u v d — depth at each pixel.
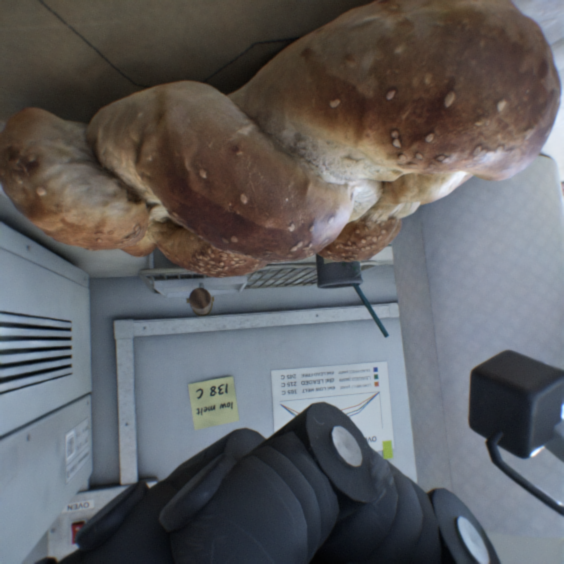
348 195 0.148
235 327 0.640
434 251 0.269
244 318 0.645
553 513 0.229
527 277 0.245
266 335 0.665
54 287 0.367
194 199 0.128
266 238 0.137
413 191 0.160
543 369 0.128
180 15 0.125
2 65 0.140
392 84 0.109
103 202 0.143
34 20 0.123
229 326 0.638
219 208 0.129
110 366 0.608
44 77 0.148
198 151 0.122
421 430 0.283
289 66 0.120
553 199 0.258
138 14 0.124
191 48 0.139
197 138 0.122
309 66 0.116
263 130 0.132
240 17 0.128
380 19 0.108
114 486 0.573
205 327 0.630
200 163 0.123
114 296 0.623
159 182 0.131
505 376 0.127
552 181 0.261
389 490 0.053
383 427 0.684
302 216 0.135
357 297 0.707
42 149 0.134
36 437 0.310
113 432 0.597
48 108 0.168
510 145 0.117
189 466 0.057
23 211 0.143
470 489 0.248
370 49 0.108
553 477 0.231
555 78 0.116
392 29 0.106
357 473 0.051
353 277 0.374
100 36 0.131
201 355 0.639
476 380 0.132
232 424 0.635
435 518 0.056
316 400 0.666
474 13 0.103
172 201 0.133
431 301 0.270
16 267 0.290
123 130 0.132
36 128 0.135
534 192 0.253
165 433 0.612
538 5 0.133
